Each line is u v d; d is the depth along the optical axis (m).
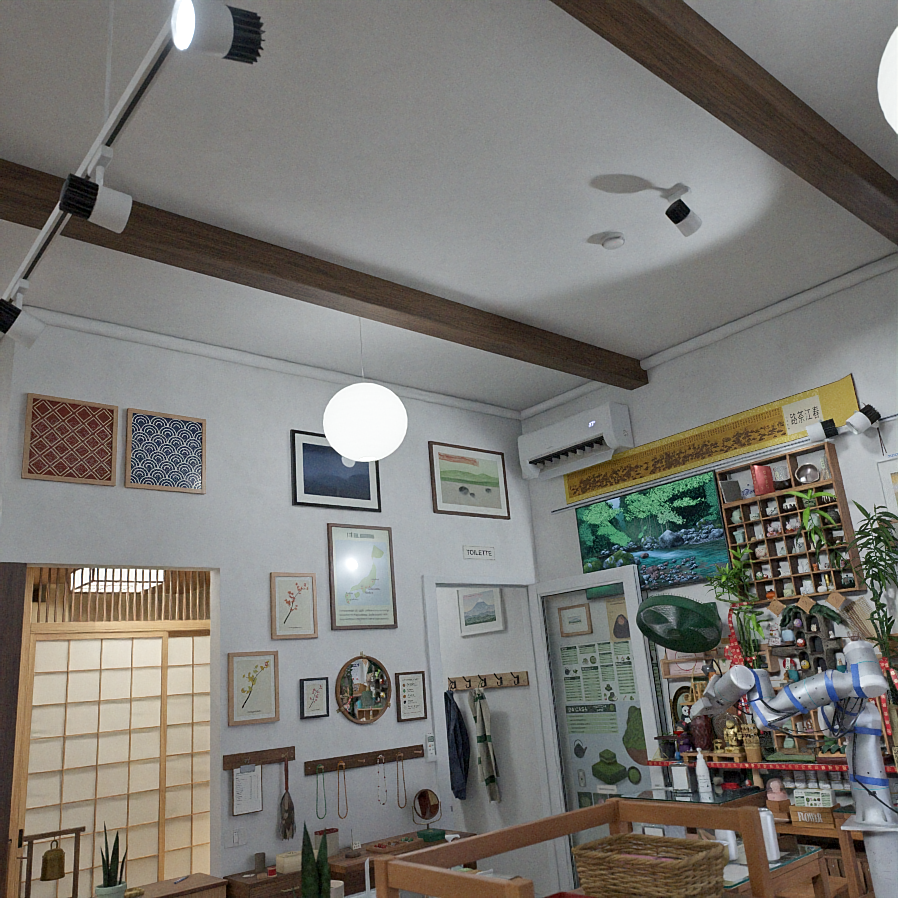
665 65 2.452
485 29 2.463
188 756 4.880
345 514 4.821
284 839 4.047
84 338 4.068
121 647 4.761
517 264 3.890
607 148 3.077
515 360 5.077
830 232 3.840
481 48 2.536
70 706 4.500
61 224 2.133
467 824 6.018
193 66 2.510
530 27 2.470
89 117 2.688
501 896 1.058
